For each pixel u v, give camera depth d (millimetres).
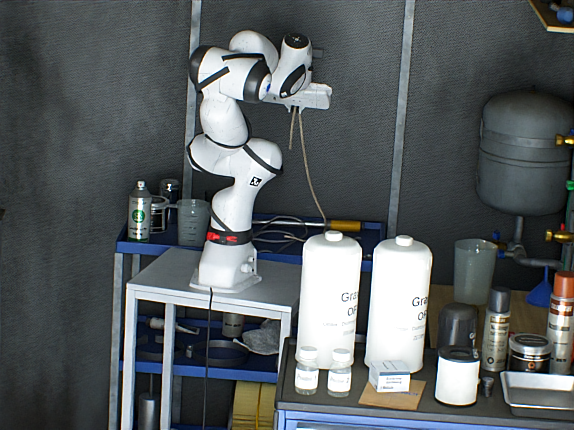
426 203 5301
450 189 5286
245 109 5250
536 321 4502
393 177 5281
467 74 5192
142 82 5243
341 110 5238
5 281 5428
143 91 5250
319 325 3829
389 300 3814
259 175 4514
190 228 4925
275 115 5251
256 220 5227
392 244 3830
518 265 5339
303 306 3850
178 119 5268
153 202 5059
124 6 5185
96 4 5187
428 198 5296
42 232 5381
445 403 3679
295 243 5068
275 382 4974
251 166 4503
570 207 4764
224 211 4549
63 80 5252
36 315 5453
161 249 4886
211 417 5515
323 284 3803
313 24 5174
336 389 3685
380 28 5168
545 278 4648
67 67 5241
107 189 5335
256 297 4479
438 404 3691
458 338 3863
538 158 4888
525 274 5345
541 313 4572
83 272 5408
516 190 4918
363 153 5269
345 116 5242
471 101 5212
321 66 5206
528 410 3636
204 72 4271
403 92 5212
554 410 3632
